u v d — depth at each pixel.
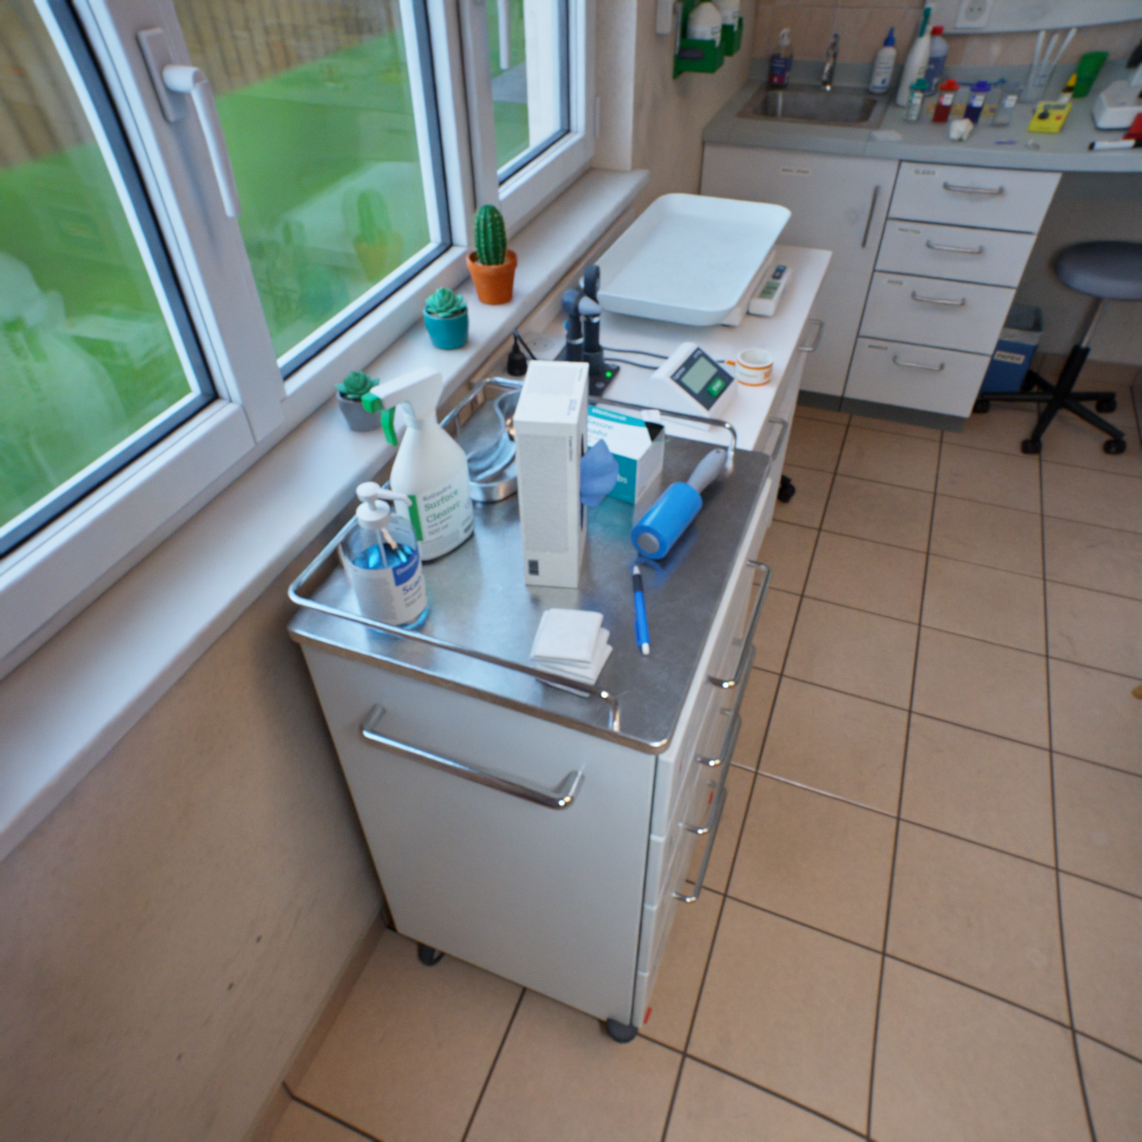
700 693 0.946
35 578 0.795
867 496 2.576
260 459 1.088
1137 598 2.228
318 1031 1.434
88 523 0.838
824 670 2.061
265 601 1.013
